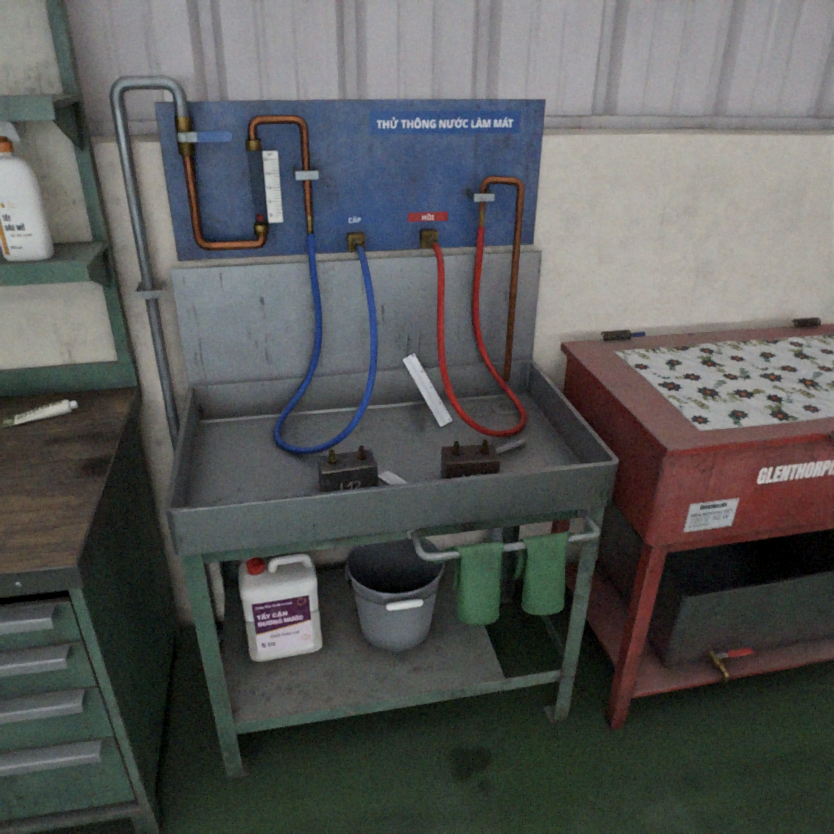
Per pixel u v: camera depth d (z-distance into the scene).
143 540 1.704
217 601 2.120
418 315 1.780
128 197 1.460
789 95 1.893
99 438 1.487
